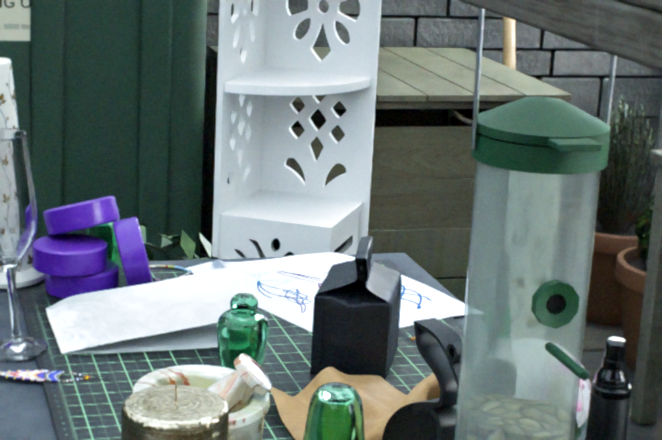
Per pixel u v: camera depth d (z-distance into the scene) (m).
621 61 4.214
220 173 2.771
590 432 1.160
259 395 1.094
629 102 4.257
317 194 2.968
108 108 3.190
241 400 1.085
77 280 1.586
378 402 1.344
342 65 2.889
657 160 3.180
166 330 1.459
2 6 3.071
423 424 1.162
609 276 3.946
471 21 4.057
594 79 4.207
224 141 2.770
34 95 3.127
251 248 2.798
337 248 2.969
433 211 3.428
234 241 2.805
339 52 2.885
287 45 2.913
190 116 3.250
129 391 1.353
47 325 1.514
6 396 1.336
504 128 0.776
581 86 4.199
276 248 3.008
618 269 3.637
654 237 3.242
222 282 1.540
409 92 3.322
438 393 1.271
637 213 4.006
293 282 1.696
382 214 3.394
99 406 1.316
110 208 1.615
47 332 1.494
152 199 3.259
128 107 3.202
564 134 0.768
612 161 3.939
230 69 2.753
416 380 1.417
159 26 3.162
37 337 1.479
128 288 1.545
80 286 1.588
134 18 3.155
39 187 3.181
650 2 0.359
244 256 2.819
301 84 2.758
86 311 1.505
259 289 1.664
